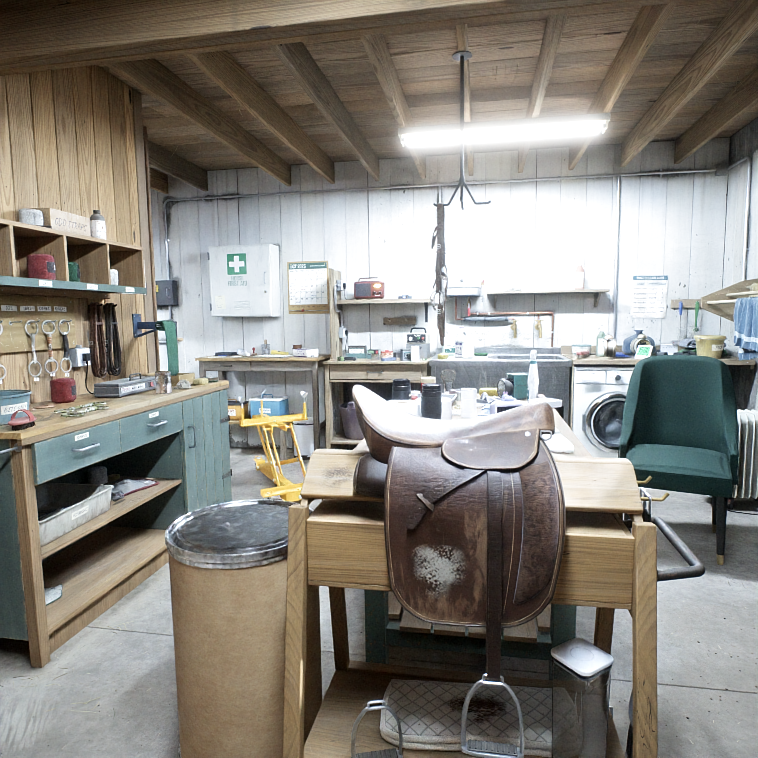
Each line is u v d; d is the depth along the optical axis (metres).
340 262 4.911
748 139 3.951
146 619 2.275
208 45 1.893
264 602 1.388
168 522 2.925
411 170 4.711
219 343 5.205
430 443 1.199
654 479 2.771
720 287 4.377
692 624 2.184
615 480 1.188
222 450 3.292
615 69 2.897
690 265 4.400
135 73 2.691
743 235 4.024
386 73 2.746
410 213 4.752
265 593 1.387
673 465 2.773
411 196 4.735
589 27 2.603
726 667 1.914
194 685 1.420
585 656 1.195
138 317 3.279
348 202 4.839
